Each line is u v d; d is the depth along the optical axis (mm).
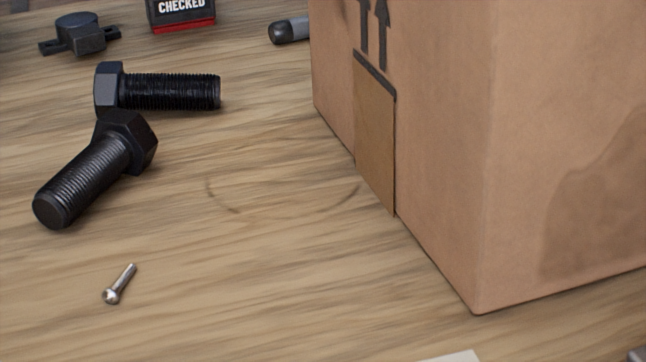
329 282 341
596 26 269
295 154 433
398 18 330
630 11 270
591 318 313
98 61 555
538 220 303
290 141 445
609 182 305
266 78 516
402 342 308
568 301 323
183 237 373
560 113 282
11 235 380
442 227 330
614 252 326
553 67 271
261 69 529
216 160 431
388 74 353
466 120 289
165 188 410
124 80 465
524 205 297
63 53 572
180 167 427
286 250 362
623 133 296
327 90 444
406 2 318
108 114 413
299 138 448
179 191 407
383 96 359
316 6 432
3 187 418
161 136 457
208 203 397
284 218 383
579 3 262
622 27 272
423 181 339
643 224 324
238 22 604
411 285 337
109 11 643
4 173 430
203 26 601
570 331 308
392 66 347
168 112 482
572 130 287
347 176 412
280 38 555
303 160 428
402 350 305
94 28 560
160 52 562
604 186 306
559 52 269
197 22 598
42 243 373
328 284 340
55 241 374
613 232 320
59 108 495
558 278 322
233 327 320
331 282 341
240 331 318
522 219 300
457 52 285
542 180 294
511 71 267
